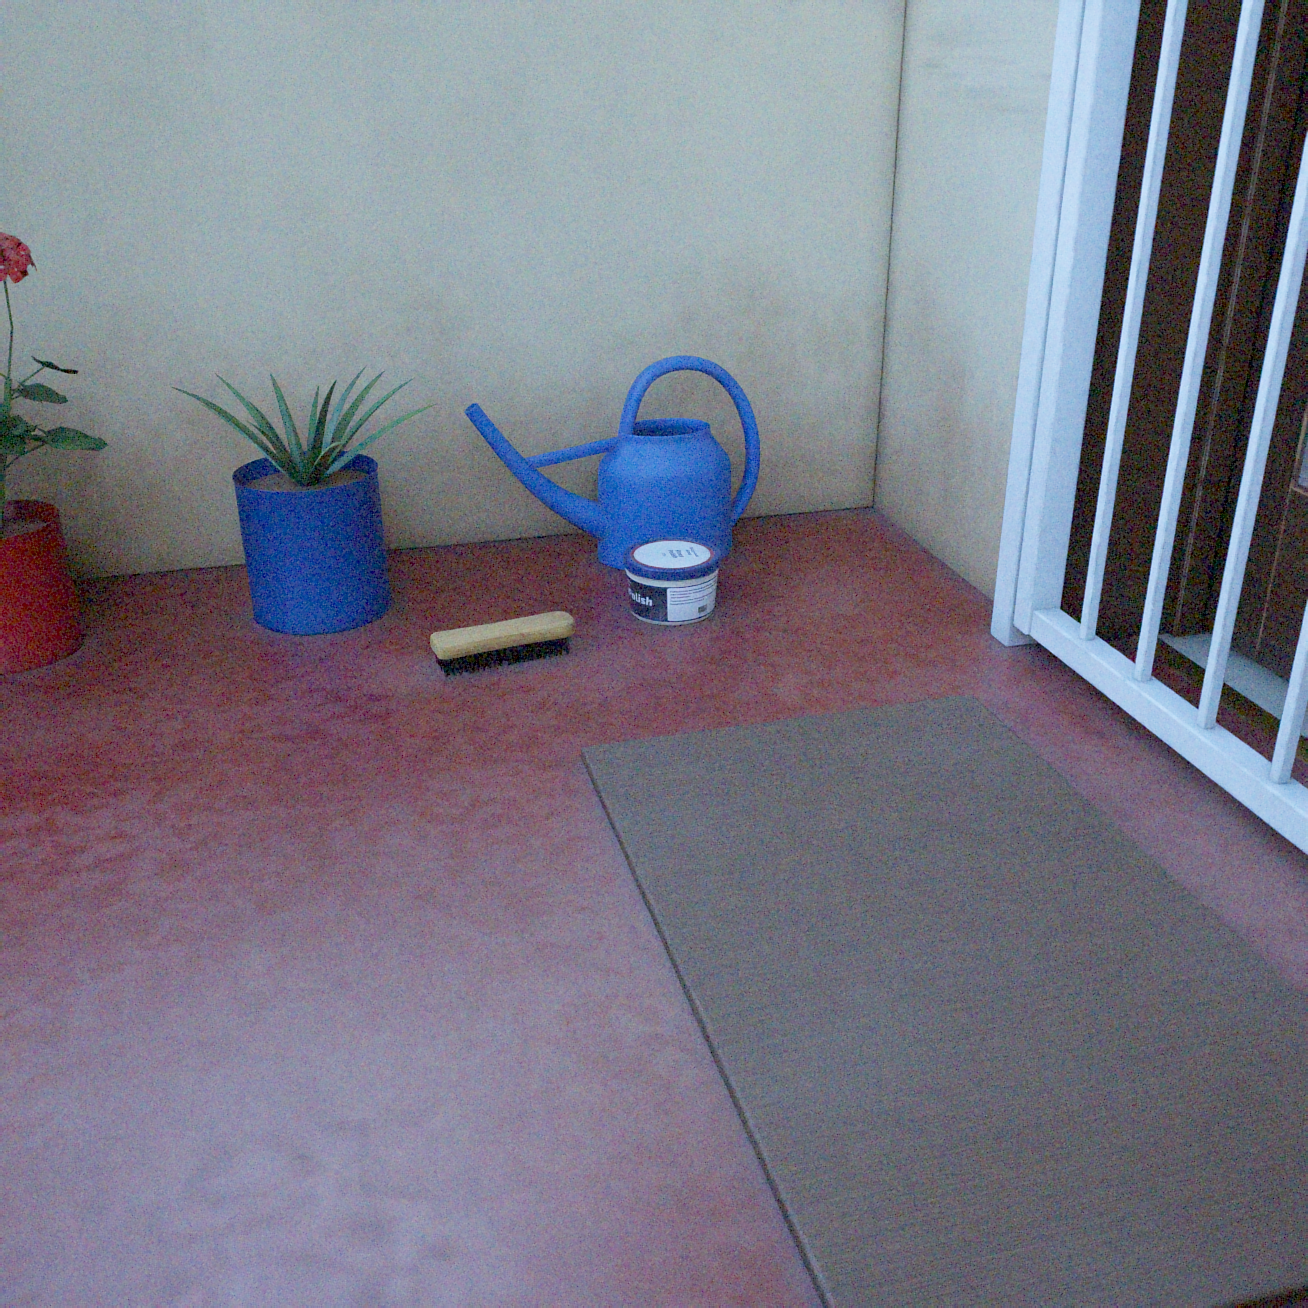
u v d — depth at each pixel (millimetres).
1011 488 1440
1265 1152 789
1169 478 1188
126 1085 871
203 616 1600
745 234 1739
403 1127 835
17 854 1126
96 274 1569
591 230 1689
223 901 1060
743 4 1622
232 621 1585
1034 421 1382
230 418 1460
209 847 1133
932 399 1723
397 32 1542
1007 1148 794
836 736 1273
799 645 1505
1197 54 1246
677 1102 852
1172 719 1207
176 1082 874
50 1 1446
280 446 1484
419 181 1614
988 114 1501
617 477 1676
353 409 1599
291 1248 751
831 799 1166
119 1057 896
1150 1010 907
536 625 1465
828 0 1644
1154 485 1434
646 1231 759
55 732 1329
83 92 1489
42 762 1273
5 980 972
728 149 1689
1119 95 1222
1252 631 1436
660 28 1610
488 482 1793
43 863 1113
